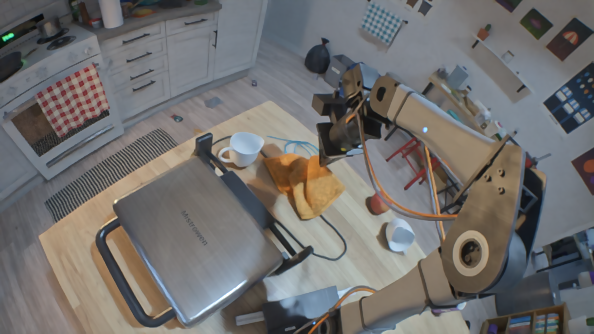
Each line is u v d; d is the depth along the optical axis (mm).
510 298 1009
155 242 419
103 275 504
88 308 475
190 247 415
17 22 892
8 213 1581
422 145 215
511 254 72
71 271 506
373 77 273
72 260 516
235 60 1867
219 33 1494
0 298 1327
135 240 422
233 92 2092
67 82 1082
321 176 508
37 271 1411
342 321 297
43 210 1587
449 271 126
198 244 418
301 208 548
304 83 2232
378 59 1724
